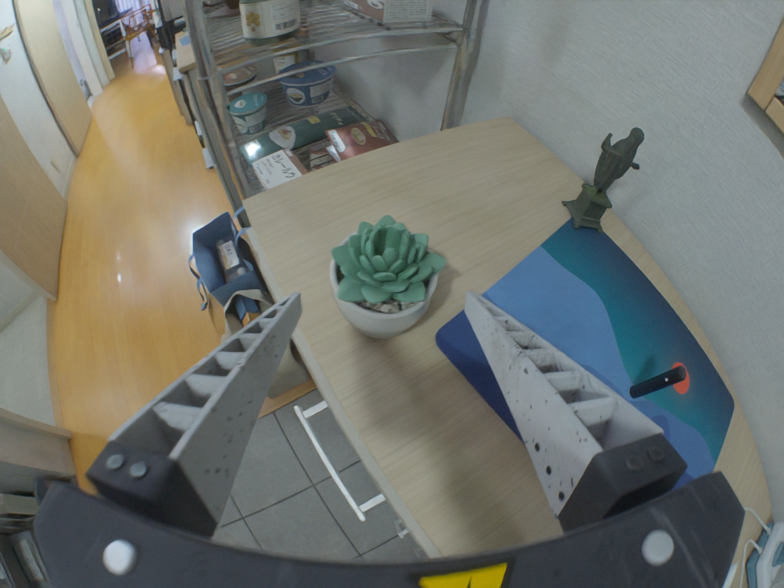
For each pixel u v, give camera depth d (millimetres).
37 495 494
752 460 177
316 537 857
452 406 210
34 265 939
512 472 189
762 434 184
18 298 974
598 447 54
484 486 184
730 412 207
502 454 195
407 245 178
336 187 294
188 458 53
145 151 1680
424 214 287
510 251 276
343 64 726
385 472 186
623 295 263
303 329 227
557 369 96
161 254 1310
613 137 285
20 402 797
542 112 353
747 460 179
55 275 1138
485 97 421
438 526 170
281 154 548
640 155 265
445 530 169
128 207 1437
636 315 254
